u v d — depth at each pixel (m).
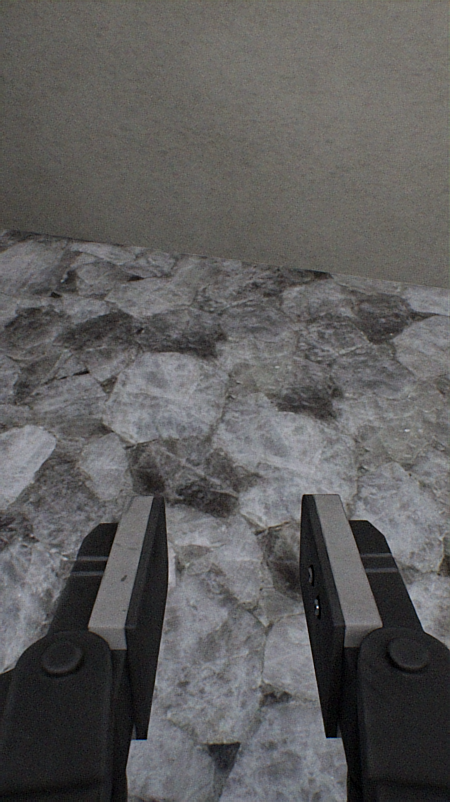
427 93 0.736
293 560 0.373
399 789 0.053
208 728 0.303
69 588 0.093
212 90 0.806
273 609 0.349
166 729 0.303
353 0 0.691
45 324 0.555
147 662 0.090
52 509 0.403
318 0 0.701
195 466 0.429
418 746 0.062
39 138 0.927
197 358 0.516
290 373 0.501
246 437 0.449
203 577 0.365
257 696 0.314
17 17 0.810
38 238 0.673
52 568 0.370
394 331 0.542
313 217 0.891
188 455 0.436
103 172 0.937
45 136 0.922
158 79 0.815
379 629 0.077
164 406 0.474
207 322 0.554
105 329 0.548
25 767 0.060
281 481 0.418
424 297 0.580
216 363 0.511
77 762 0.061
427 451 0.437
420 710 0.066
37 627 0.343
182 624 0.343
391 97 0.751
